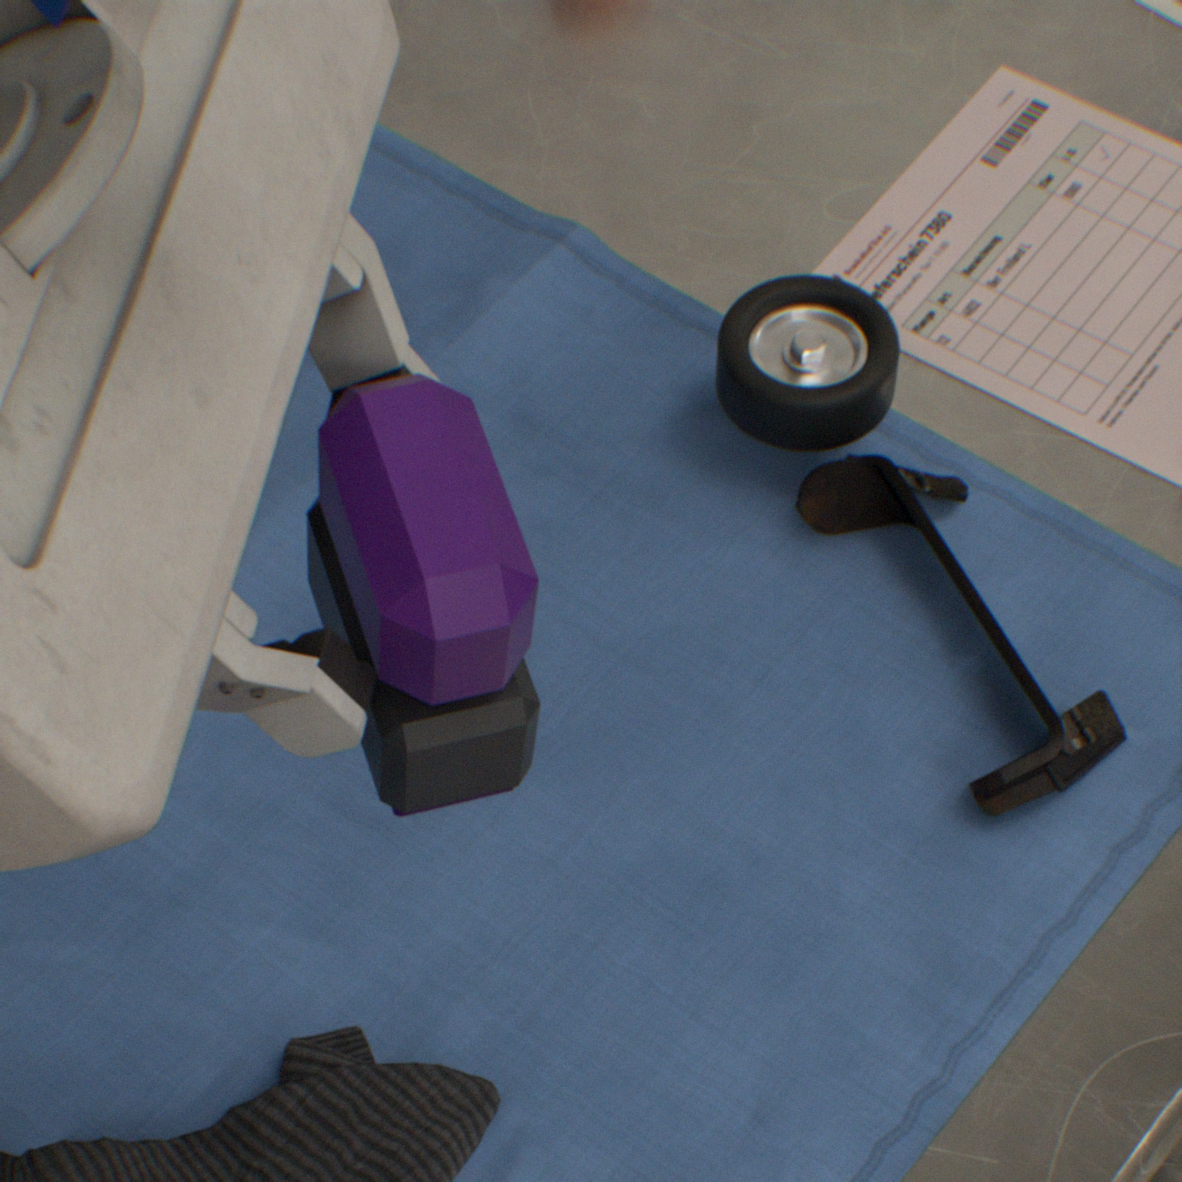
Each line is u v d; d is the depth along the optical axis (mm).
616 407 847
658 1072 714
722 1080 713
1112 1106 709
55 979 731
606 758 771
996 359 858
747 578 808
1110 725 764
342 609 480
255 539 816
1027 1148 702
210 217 421
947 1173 698
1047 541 815
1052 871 749
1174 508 823
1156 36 944
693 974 731
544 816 760
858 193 901
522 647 462
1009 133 916
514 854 753
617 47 943
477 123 921
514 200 899
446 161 910
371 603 447
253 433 422
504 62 939
